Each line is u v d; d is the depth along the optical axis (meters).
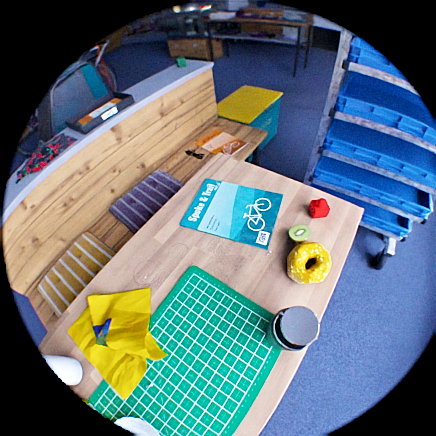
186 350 0.430
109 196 1.025
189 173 1.177
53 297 0.760
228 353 0.421
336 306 1.126
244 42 4.275
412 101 0.781
